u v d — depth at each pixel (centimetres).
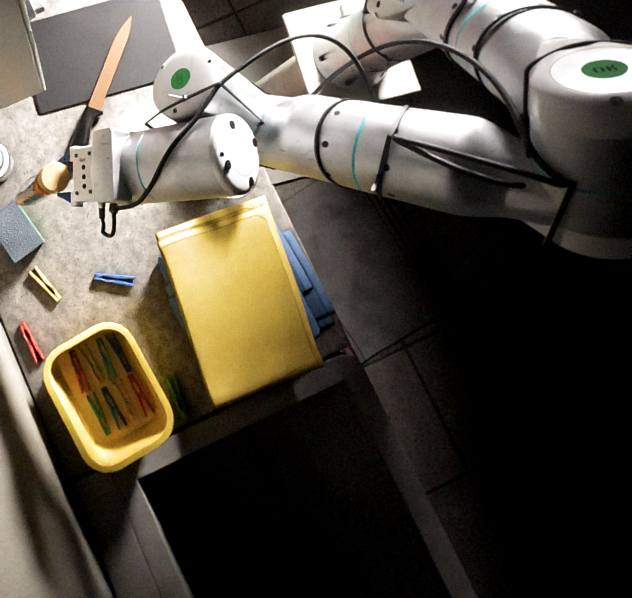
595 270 190.1
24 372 104.1
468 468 181.2
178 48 113.2
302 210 192.9
